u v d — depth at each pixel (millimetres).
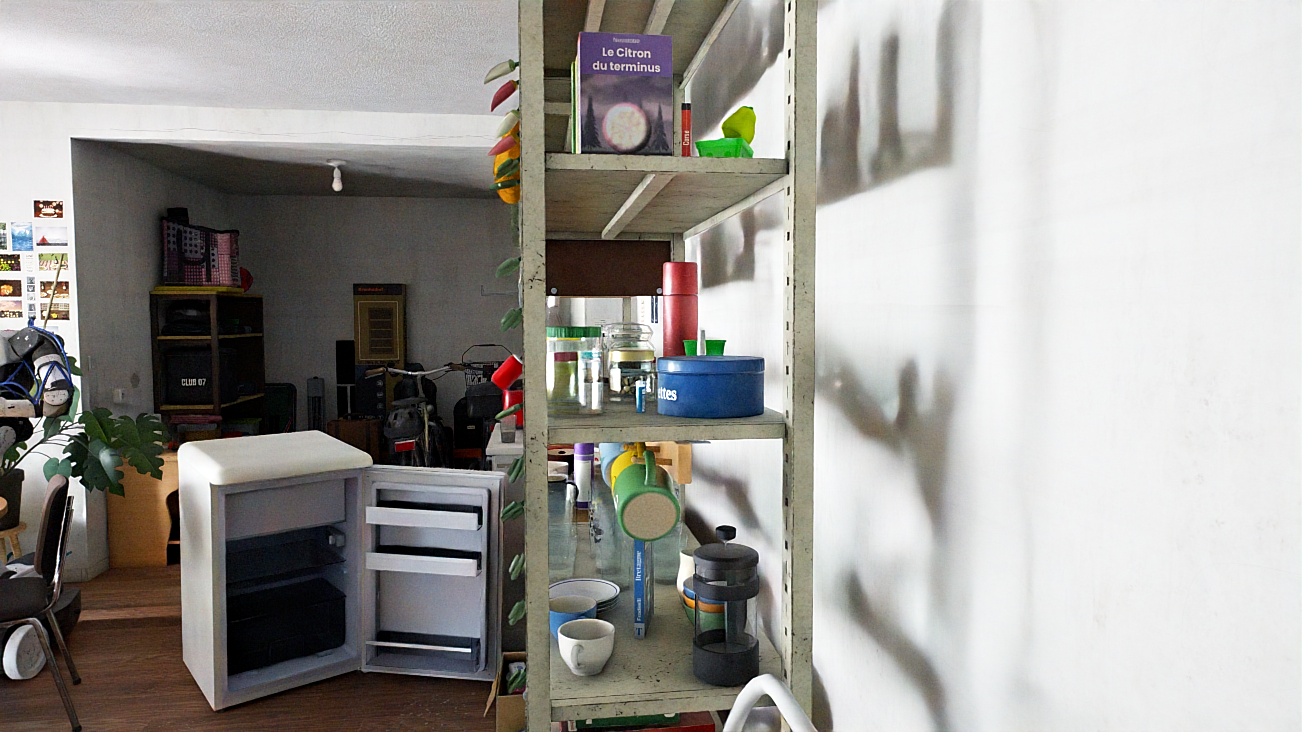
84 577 4335
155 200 5180
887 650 1359
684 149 1576
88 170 4406
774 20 1955
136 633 3620
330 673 3113
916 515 1249
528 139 1062
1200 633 714
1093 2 842
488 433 5216
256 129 4340
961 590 1118
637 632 1370
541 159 1066
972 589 1090
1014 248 986
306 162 5108
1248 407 664
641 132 1239
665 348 1739
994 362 1031
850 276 1500
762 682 990
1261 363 651
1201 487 712
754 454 2179
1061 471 902
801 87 1109
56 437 4286
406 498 3084
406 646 3032
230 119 4319
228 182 5850
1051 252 915
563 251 2086
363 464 3047
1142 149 776
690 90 3013
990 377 1041
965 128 1094
